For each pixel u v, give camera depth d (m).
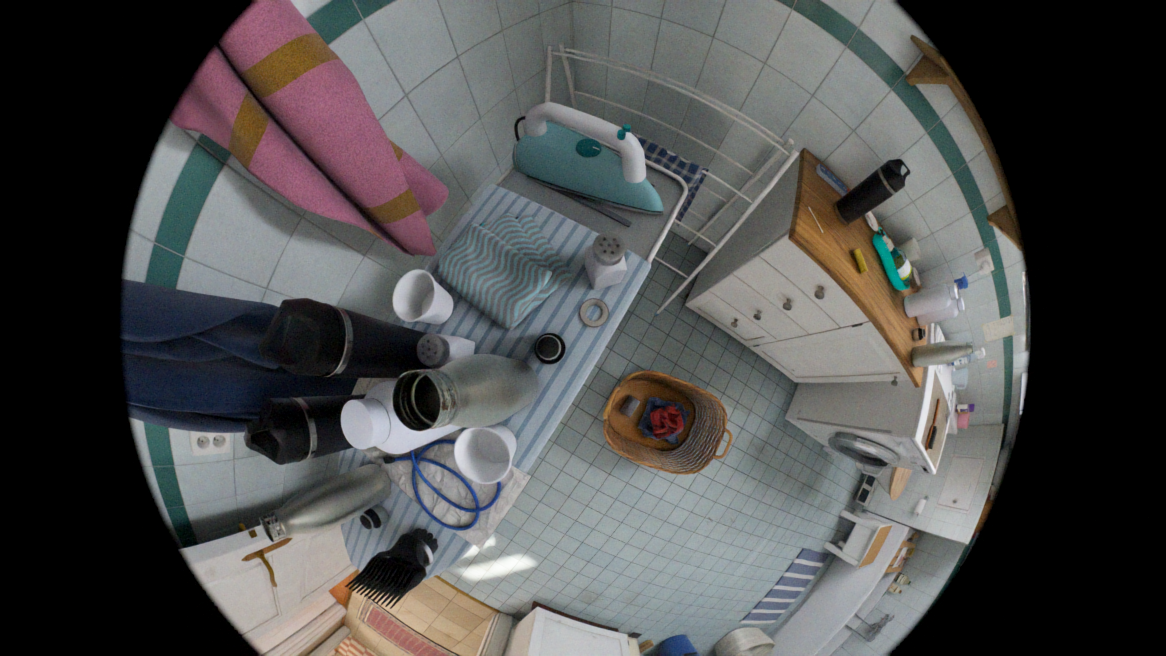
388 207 0.346
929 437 0.313
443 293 0.367
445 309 0.377
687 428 1.183
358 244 0.464
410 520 0.342
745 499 1.105
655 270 1.324
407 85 0.324
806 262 0.517
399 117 0.364
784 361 1.041
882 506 0.792
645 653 0.885
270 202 0.219
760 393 1.205
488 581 1.046
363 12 0.125
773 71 0.367
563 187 0.444
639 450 1.072
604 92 0.764
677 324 1.276
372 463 0.359
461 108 0.484
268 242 0.248
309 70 0.097
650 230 0.439
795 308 0.694
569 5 0.431
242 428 0.198
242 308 0.195
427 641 0.876
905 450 0.403
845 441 0.726
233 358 0.199
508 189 0.459
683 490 1.135
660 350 1.257
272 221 0.239
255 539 0.152
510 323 0.374
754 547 1.036
